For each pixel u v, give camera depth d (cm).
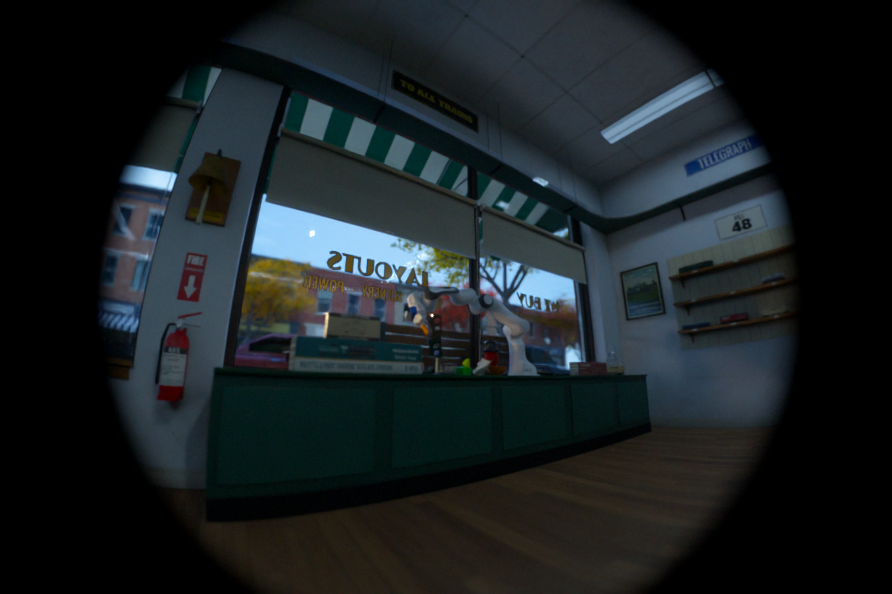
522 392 193.9
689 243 315.1
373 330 148.3
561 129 322.0
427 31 220.6
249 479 104.6
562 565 79.4
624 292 371.0
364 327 146.4
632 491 134.1
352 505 123.4
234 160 159.8
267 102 178.1
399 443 141.6
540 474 171.6
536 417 196.8
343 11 199.8
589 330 359.1
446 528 106.6
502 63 248.5
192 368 133.6
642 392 289.8
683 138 317.6
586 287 370.7
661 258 339.7
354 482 126.9
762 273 251.4
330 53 212.1
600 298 359.9
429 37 225.7
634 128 303.2
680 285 317.8
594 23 205.4
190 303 138.2
